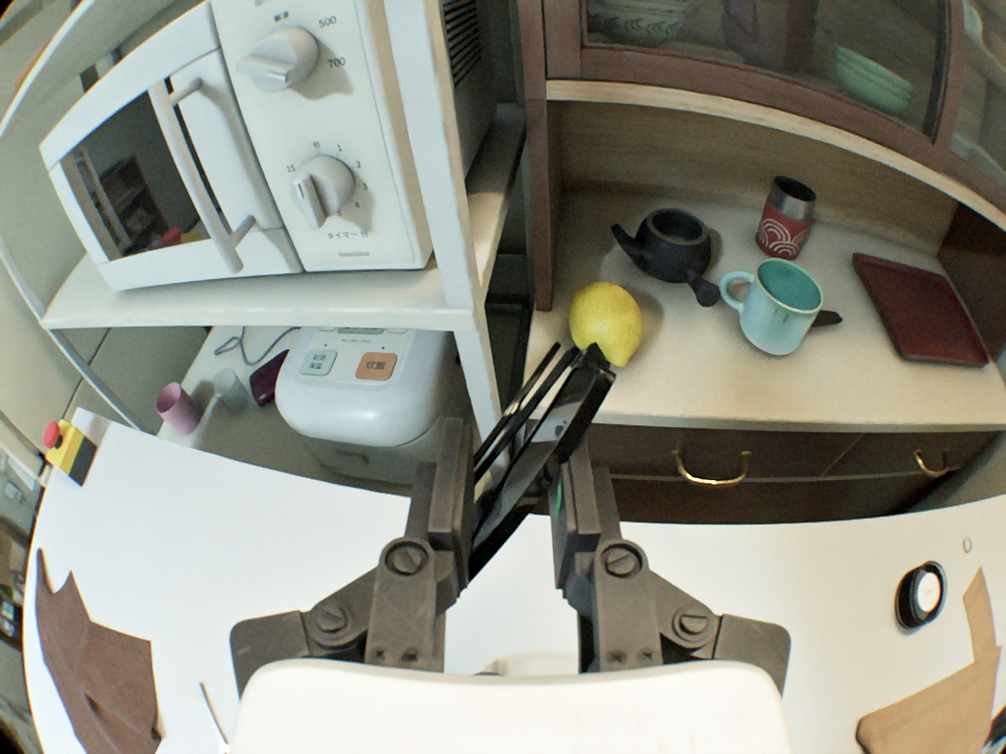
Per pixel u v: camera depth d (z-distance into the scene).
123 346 0.747
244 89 0.200
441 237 0.265
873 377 0.427
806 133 0.283
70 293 0.445
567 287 0.544
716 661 0.062
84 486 0.362
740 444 0.480
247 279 0.366
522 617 0.293
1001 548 0.212
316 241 0.306
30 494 1.107
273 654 0.069
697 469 0.542
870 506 0.680
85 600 0.267
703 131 0.561
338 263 0.323
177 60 0.170
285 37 0.160
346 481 0.693
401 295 0.328
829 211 0.607
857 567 0.272
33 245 0.411
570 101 0.564
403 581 0.081
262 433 0.758
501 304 0.888
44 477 0.474
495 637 0.285
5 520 0.839
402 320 0.327
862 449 0.462
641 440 0.496
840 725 0.185
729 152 0.578
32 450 0.448
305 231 0.298
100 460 0.387
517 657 0.274
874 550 0.277
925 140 0.231
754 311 0.440
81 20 0.112
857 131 0.262
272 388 0.779
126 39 0.373
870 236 0.608
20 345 0.413
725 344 0.475
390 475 0.627
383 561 0.085
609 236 0.604
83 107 0.172
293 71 0.172
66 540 0.310
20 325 0.409
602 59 0.281
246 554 0.326
